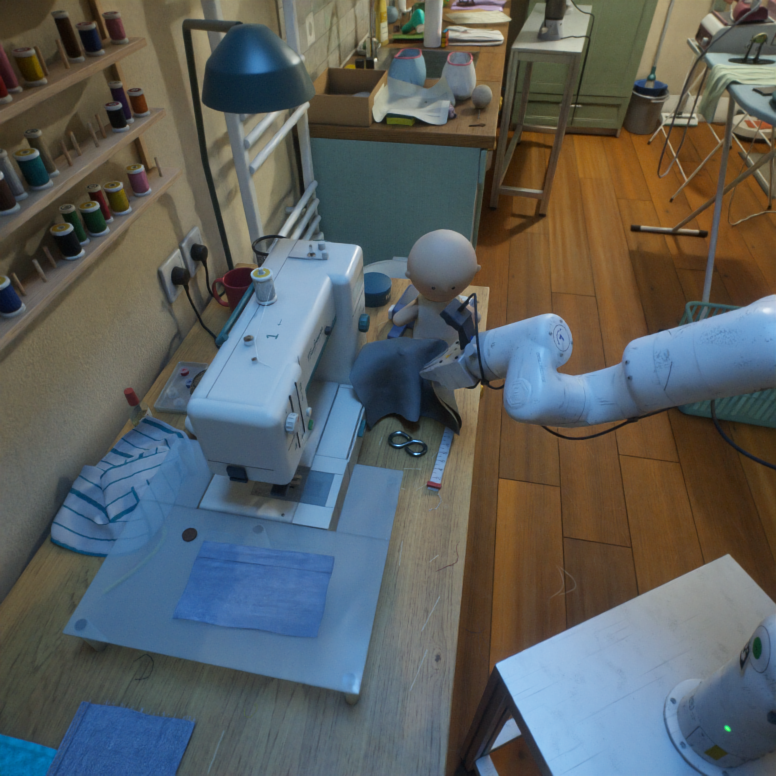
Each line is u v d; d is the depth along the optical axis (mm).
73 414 905
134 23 933
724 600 895
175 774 631
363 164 1756
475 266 930
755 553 1632
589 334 2362
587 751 749
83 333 904
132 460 910
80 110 836
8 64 647
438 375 857
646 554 1634
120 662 719
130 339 1033
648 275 2676
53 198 716
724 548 1645
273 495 742
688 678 812
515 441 1946
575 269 2720
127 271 998
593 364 2227
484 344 780
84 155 792
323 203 1880
